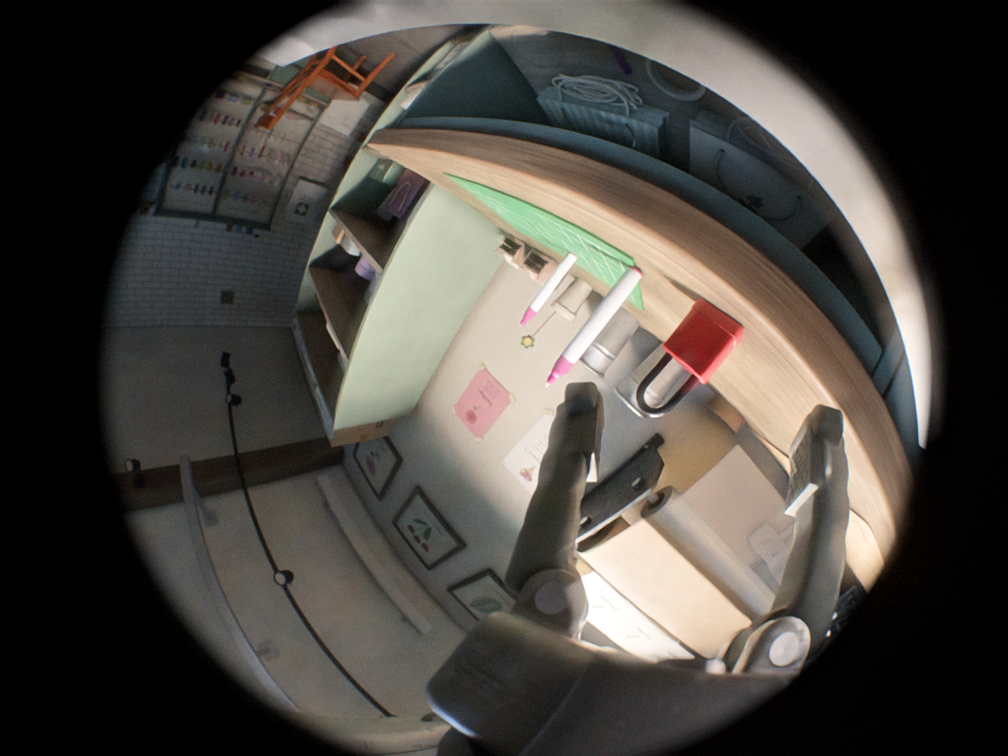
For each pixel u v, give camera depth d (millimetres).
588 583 484
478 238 715
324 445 1636
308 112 1005
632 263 188
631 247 162
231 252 1382
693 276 125
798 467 57
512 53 245
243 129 645
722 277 103
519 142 155
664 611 378
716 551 359
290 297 2264
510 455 944
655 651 376
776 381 132
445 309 851
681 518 404
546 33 168
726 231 98
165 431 732
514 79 314
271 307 2131
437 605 1324
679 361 152
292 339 2394
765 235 101
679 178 125
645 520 414
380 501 1509
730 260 99
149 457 524
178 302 1099
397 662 826
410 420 1237
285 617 663
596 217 153
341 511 1308
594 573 477
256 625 494
